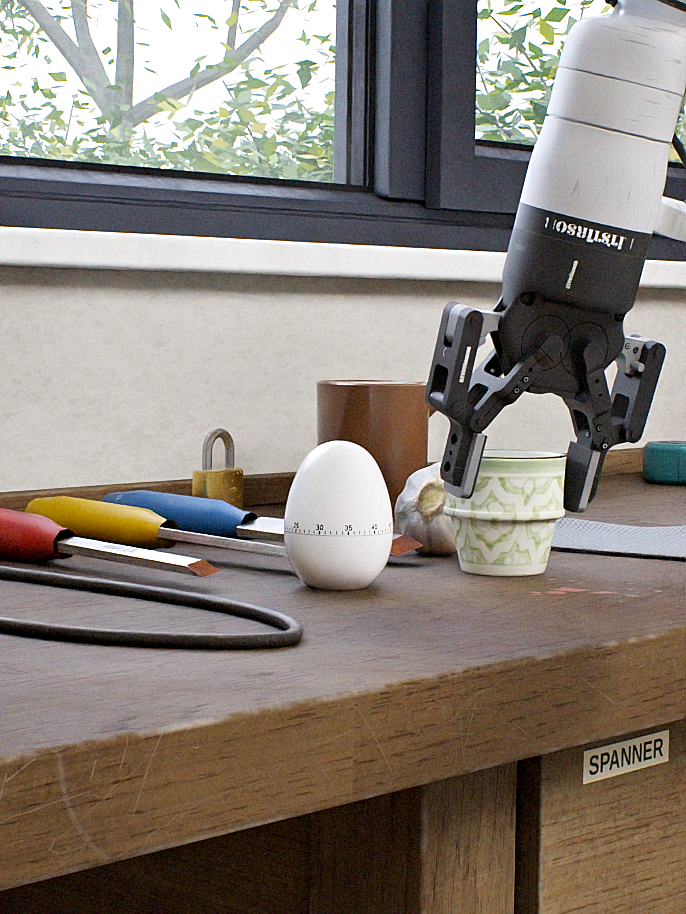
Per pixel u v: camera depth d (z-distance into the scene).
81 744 0.708
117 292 1.499
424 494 1.267
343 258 1.634
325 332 1.668
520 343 1.142
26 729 0.727
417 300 1.752
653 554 1.266
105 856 0.718
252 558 1.241
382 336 1.721
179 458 1.555
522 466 1.158
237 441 1.600
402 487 1.503
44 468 1.457
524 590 1.114
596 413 1.171
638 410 1.189
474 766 0.872
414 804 0.933
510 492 1.159
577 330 1.157
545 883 0.985
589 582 1.152
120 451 1.510
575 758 0.998
